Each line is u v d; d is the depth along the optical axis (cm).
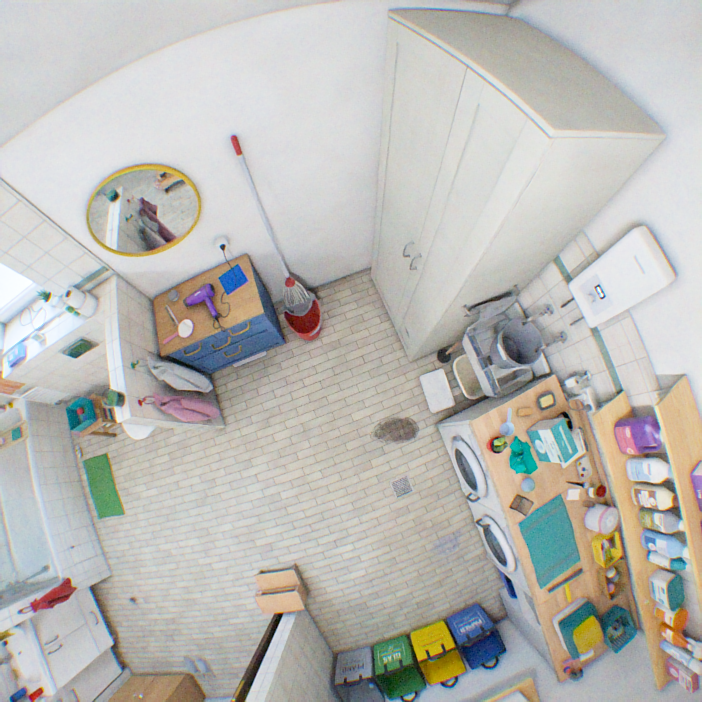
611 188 74.5
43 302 130.0
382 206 164.6
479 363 180.1
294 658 125.9
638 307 88.5
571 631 95.9
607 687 75.9
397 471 220.8
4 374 119.4
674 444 64.8
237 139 102.5
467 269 106.2
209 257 167.4
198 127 89.7
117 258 127.8
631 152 55.3
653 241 68.9
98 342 151.1
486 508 171.4
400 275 184.3
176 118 81.1
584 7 46.9
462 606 186.5
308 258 215.1
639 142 51.1
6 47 22.9
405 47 68.9
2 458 161.8
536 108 45.5
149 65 57.6
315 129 115.1
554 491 131.6
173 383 159.3
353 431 229.1
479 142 68.3
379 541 205.8
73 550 159.1
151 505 208.4
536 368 171.1
